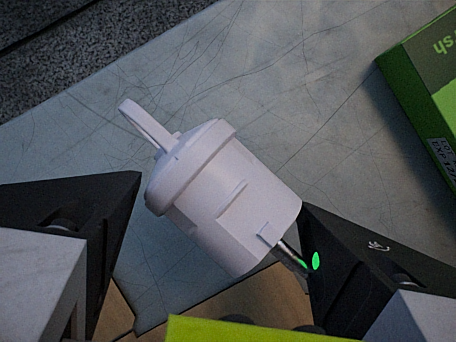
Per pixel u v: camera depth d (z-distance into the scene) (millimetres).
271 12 176
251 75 178
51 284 53
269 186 111
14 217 68
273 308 184
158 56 176
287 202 111
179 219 113
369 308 77
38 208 74
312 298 106
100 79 175
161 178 105
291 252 112
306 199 183
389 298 71
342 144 182
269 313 184
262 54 177
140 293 183
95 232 69
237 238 106
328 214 122
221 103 178
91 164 178
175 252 183
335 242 98
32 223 67
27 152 176
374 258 92
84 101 176
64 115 176
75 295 61
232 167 107
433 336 61
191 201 106
